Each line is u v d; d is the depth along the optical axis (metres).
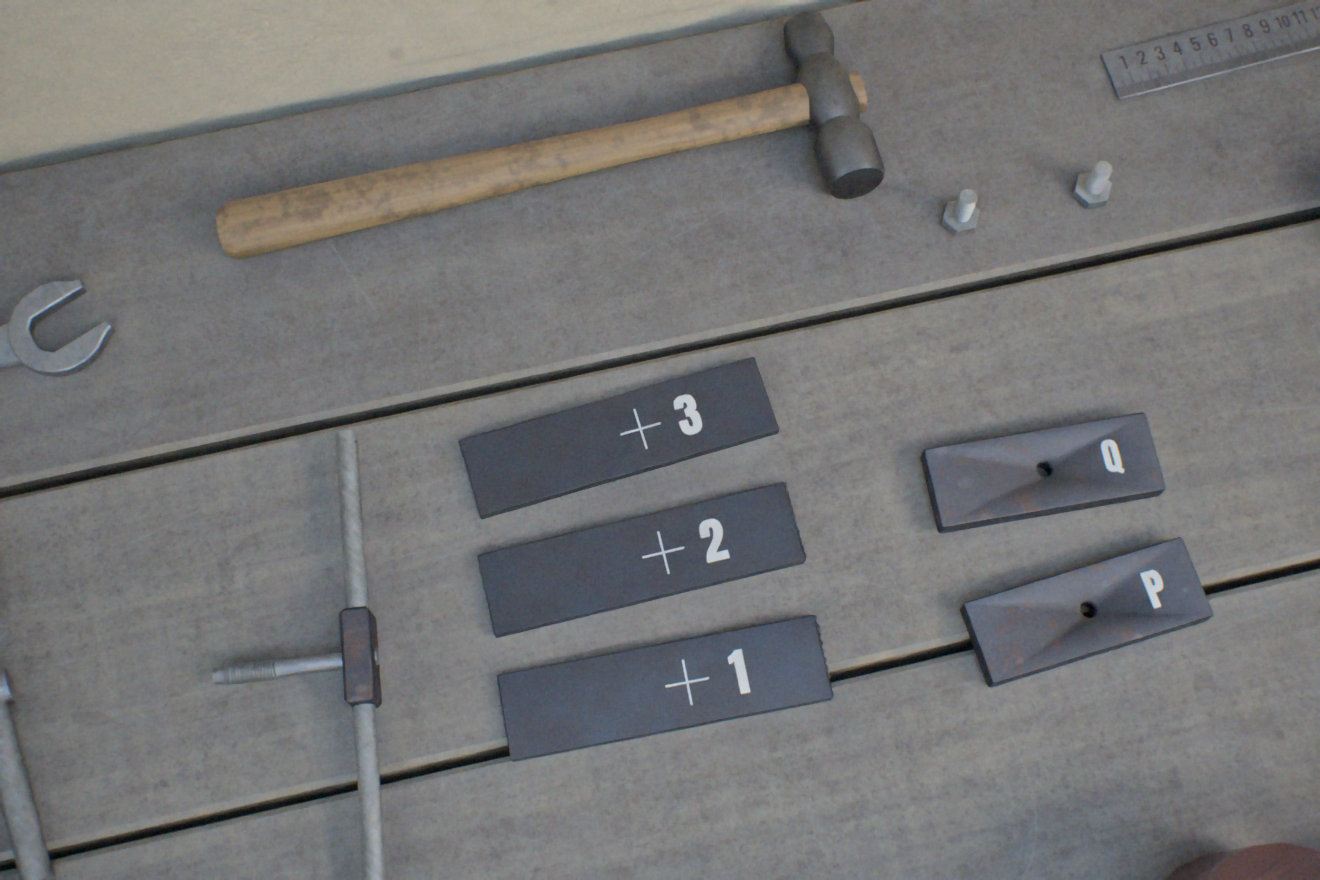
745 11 0.918
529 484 0.814
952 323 0.850
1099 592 0.793
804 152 0.880
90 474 0.833
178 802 0.771
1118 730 0.786
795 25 0.880
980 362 0.843
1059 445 0.816
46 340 0.843
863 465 0.825
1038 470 0.825
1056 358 0.844
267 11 0.821
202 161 0.876
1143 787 0.778
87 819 0.769
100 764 0.776
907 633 0.799
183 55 0.839
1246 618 0.803
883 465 0.826
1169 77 0.893
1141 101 0.891
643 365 0.841
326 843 0.767
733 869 0.765
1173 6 0.910
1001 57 0.899
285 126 0.883
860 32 0.904
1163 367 0.843
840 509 0.818
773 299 0.854
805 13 0.881
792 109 0.863
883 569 0.809
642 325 0.849
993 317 0.851
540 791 0.775
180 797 0.772
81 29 0.801
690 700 0.781
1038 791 0.777
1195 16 0.908
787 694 0.783
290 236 0.843
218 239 0.862
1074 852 0.768
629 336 0.847
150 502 0.816
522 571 0.800
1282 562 0.813
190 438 0.827
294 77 0.879
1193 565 0.811
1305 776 0.780
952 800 0.775
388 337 0.845
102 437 0.827
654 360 0.844
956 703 0.789
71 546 0.809
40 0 0.774
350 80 0.893
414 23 0.858
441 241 0.862
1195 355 0.846
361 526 0.800
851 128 0.849
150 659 0.792
